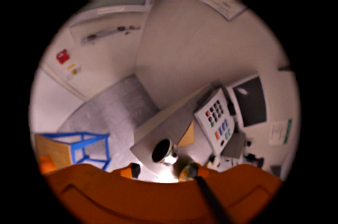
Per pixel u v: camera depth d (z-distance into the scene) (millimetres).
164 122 211
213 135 260
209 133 254
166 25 290
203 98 299
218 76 329
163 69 619
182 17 195
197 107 277
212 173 57
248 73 184
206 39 233
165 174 185
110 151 803
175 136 218
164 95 866
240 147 253
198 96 292
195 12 134
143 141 179
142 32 441
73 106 533
